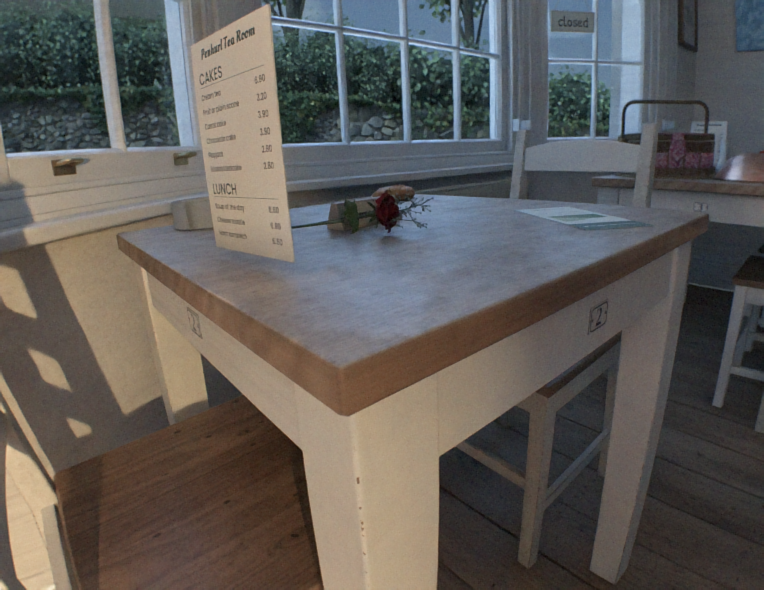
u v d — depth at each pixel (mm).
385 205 549
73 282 735
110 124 844
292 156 1375
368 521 272
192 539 461
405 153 1676
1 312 607
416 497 300
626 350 700
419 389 280
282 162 359
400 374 241
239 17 1098
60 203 703
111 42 801
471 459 1243
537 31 1944
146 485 547
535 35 1947
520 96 1994
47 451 680
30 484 513
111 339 819
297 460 592
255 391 390
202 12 1036
